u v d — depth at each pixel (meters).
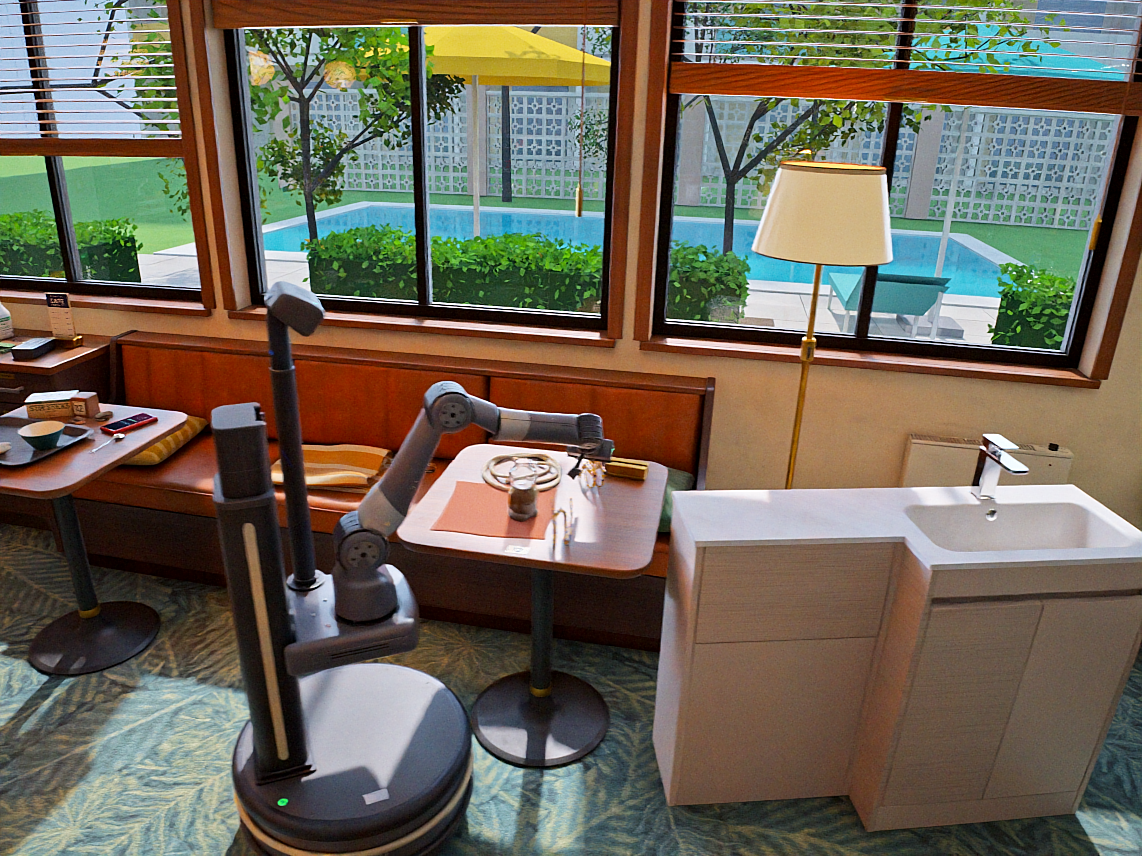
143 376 3.176
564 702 2.405
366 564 1.728
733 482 3.001
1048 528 1.997
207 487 2.767
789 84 2.502
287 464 1.777
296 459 1.780
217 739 2.247
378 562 1.743
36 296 3.330
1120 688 1.893
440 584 2.704
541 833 1.987
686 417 2.782
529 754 2.216
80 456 2.271
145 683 2.454
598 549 1.869
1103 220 2.518
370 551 1.722
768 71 2.495
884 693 1.924
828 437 2.865
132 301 3.265
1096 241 2.413
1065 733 1.933
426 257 3.043
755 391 2.858
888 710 1.902
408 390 2.955
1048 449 2.664
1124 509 2.740
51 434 2.270
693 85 2.555
